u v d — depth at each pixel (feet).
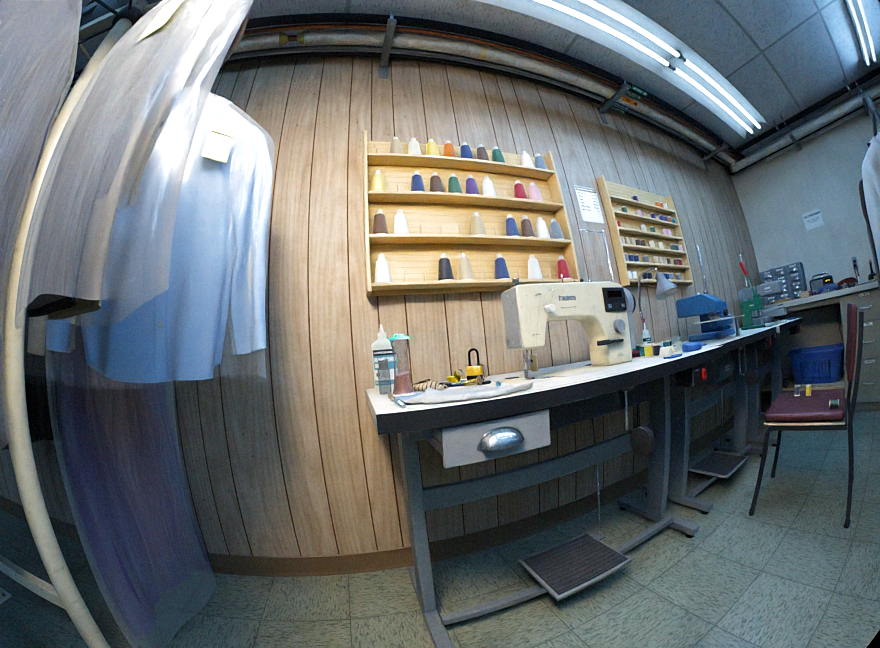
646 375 2.341
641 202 5.099
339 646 1.882
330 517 3.296
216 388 3.208
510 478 2.927
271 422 3.321
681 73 3.445
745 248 6.717
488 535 3.695
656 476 3.322
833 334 4.212
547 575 2.417
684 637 1.198
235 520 2.983
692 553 2.262
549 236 4.290
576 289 3.027
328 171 3.914
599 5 2.593
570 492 4.085
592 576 2.209
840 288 3.400
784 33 1.866
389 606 2.561
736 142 6.017
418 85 4.488
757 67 3.120
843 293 3.097
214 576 2.638
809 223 4.735
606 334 3.054
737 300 6.075
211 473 3.017
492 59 4.402
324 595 2.692
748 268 6.590
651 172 5.676
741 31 2.487
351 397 3.595
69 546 1.828
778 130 4.435
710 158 6.968
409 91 4.425
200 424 3.085
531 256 4.227
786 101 3.567
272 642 1.774
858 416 2.407
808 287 5.069
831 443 2.443
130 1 1.045
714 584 1.619
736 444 4.172
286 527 3.137
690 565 2.085
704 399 3.979
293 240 3.684
